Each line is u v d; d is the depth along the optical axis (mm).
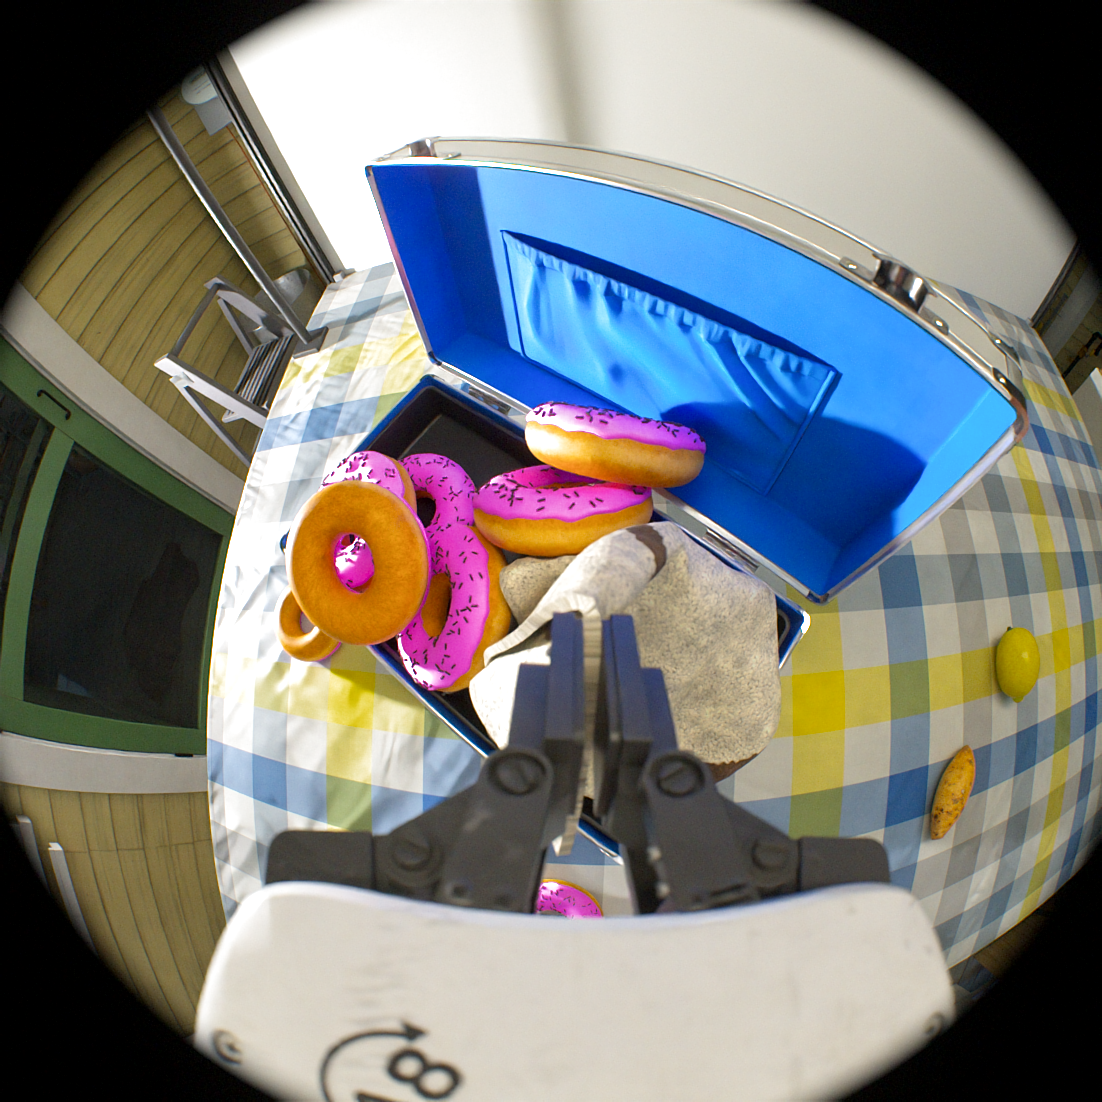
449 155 159
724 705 227
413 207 236
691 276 192
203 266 941
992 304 560
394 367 616
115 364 699
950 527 437
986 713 355
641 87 380
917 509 162
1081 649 329
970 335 95
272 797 435
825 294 150
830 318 158
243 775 447
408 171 209
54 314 403
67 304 441
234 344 1215
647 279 212
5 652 360
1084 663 320
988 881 265
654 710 89
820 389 192
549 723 75
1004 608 389
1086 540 376
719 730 230
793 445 234
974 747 346
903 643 407
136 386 804
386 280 705
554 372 339
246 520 568
